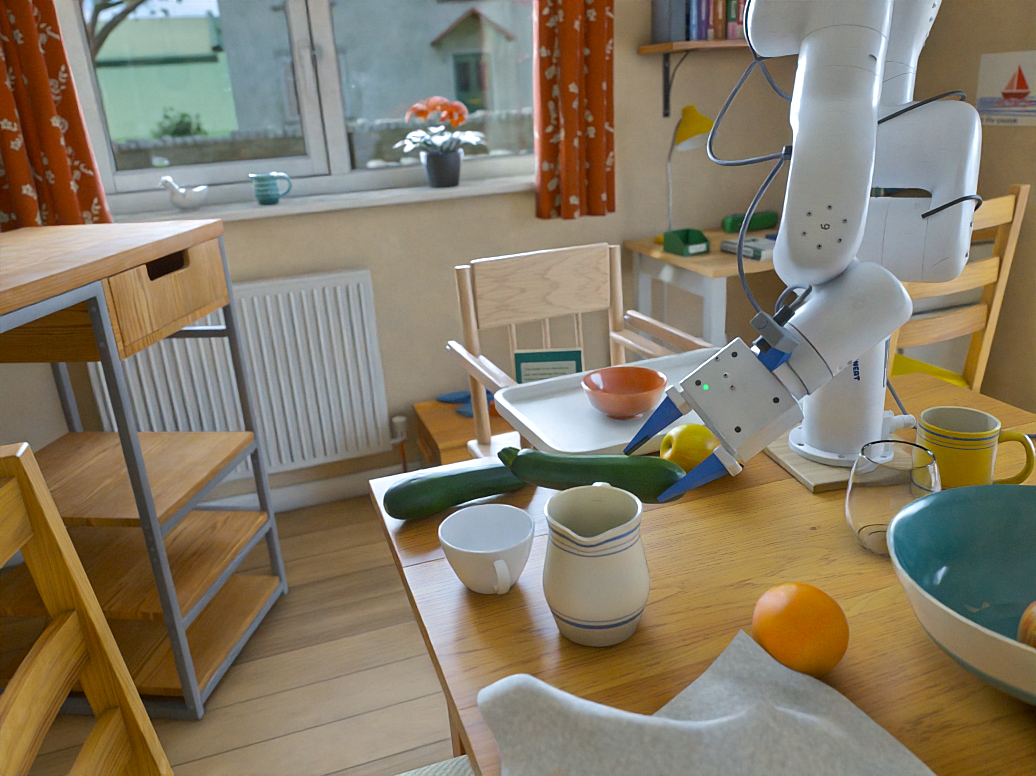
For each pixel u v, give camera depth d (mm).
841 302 792
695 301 2899
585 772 567
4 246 1653
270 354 2398
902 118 904
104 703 826
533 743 593
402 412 2668
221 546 1921
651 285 2822
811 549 853
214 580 1819
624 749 556
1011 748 591
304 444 2510
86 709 1775
